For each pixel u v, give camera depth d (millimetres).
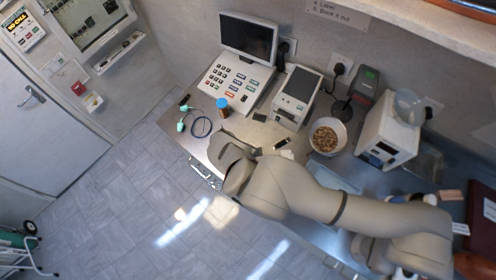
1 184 1138
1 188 1143
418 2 125
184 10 1041
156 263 981
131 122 1886
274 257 765
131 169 1611
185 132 724
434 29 95
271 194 162
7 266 755
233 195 232
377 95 425
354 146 425
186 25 1136
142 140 1788
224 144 415
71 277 957
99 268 1011
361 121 457
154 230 1178
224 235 1007
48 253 1148
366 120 430
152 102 1975
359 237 233
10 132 1110
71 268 1025
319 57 573
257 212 163
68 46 1077
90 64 1378
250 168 240
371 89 306
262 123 633
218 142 436
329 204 124
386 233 65
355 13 371
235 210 1108
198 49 1230
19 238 1100
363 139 382
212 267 862
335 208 117
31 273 977
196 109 771
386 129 287
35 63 1106
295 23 574
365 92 315
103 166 1716
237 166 262
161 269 938
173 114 799
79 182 1660
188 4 975
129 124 1879
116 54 1380
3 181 1136
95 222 1330
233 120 685
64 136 1432
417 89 272
